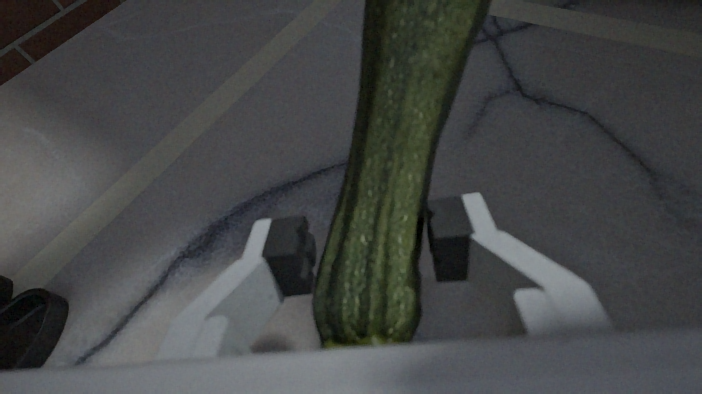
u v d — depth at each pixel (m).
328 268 0.094
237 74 0.367
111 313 0.244
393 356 0.053
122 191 0.303
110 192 0.305
